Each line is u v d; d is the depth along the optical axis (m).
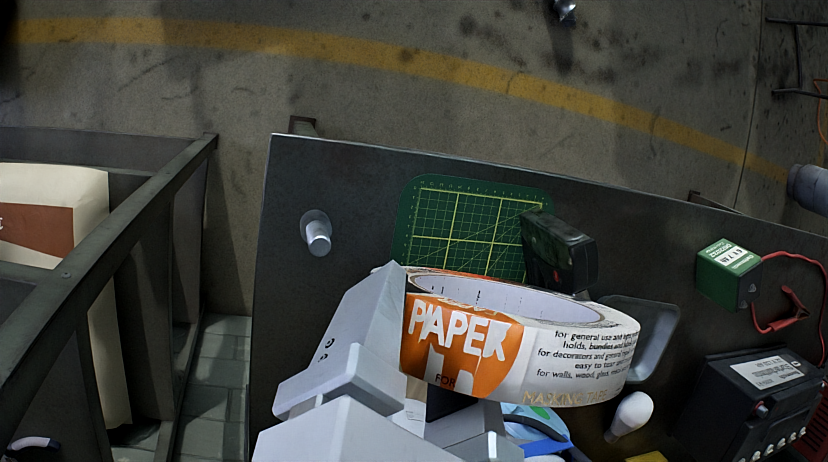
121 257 0.464
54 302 0.294
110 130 1.160
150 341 0.794
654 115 1.511
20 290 0.313
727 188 1.697
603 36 1.387
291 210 0.481
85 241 0.413
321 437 0.097
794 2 1.535
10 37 0.985
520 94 1.387
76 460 0.369
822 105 1.759
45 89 1.070
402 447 0.105
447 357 0.147
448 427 0.154
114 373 0.716
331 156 0.474
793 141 1.751
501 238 0.538
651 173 1.575
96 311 0.659
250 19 1.166
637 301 0.580
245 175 1.287
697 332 0.680
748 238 0.652
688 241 0.614
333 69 1.256
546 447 0.355
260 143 1.272
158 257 0.756
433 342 0.150
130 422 0.778
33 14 0.988
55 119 1.104
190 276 1.211
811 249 0.730
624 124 1.494
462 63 1.324
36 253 0.588
